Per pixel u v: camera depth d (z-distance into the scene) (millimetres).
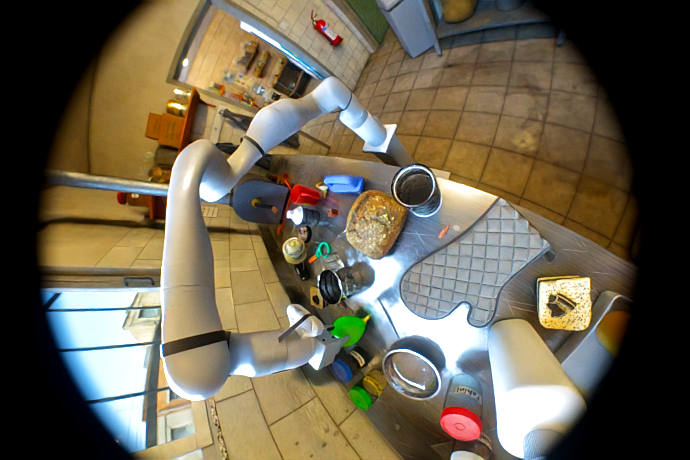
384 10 585
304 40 980
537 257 123
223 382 88
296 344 189
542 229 125
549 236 116
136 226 425
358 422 224
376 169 390
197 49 1364
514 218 148
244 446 115
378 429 205
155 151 760
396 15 584
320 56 1188
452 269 220
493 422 101
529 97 390
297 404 236
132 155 620
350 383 321
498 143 612
